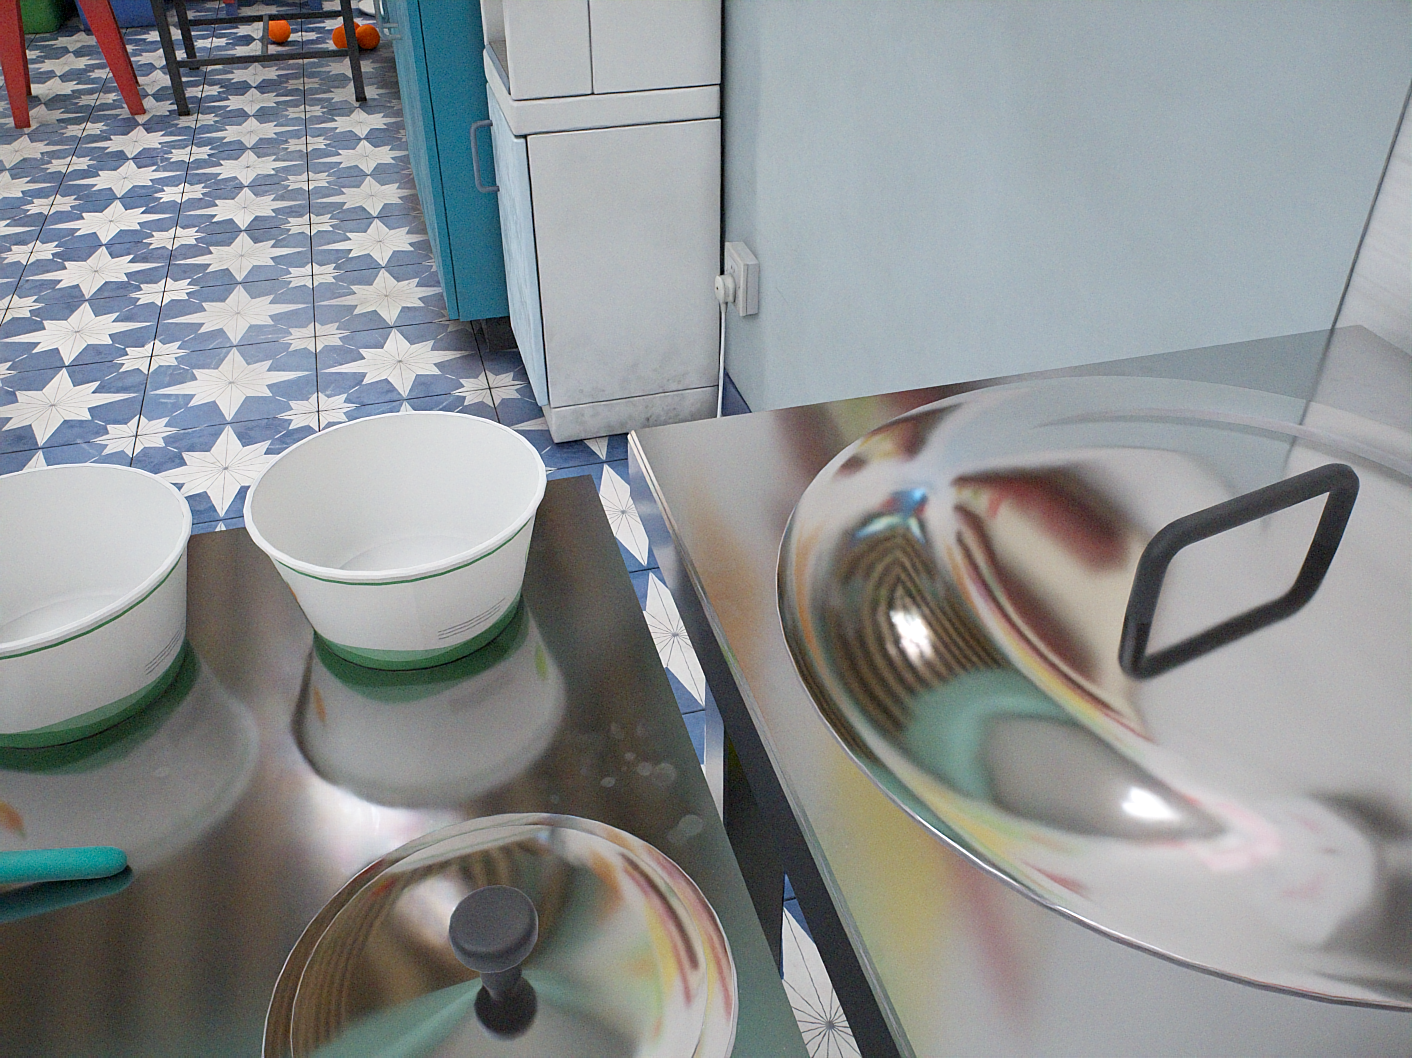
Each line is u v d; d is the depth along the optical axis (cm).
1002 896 35.9
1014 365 108.2
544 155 176.6
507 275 214.8
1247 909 35.1
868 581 47.4
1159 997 33.2
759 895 69.9
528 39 167.1
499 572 45.0
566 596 49.8
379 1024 33.3
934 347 123.8
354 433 50.1
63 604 48.6
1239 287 78.0
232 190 302.5
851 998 35.8
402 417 50.5
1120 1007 33.0
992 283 109.8
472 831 39.1
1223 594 45.6
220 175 311.3
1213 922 34.8
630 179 182.2
